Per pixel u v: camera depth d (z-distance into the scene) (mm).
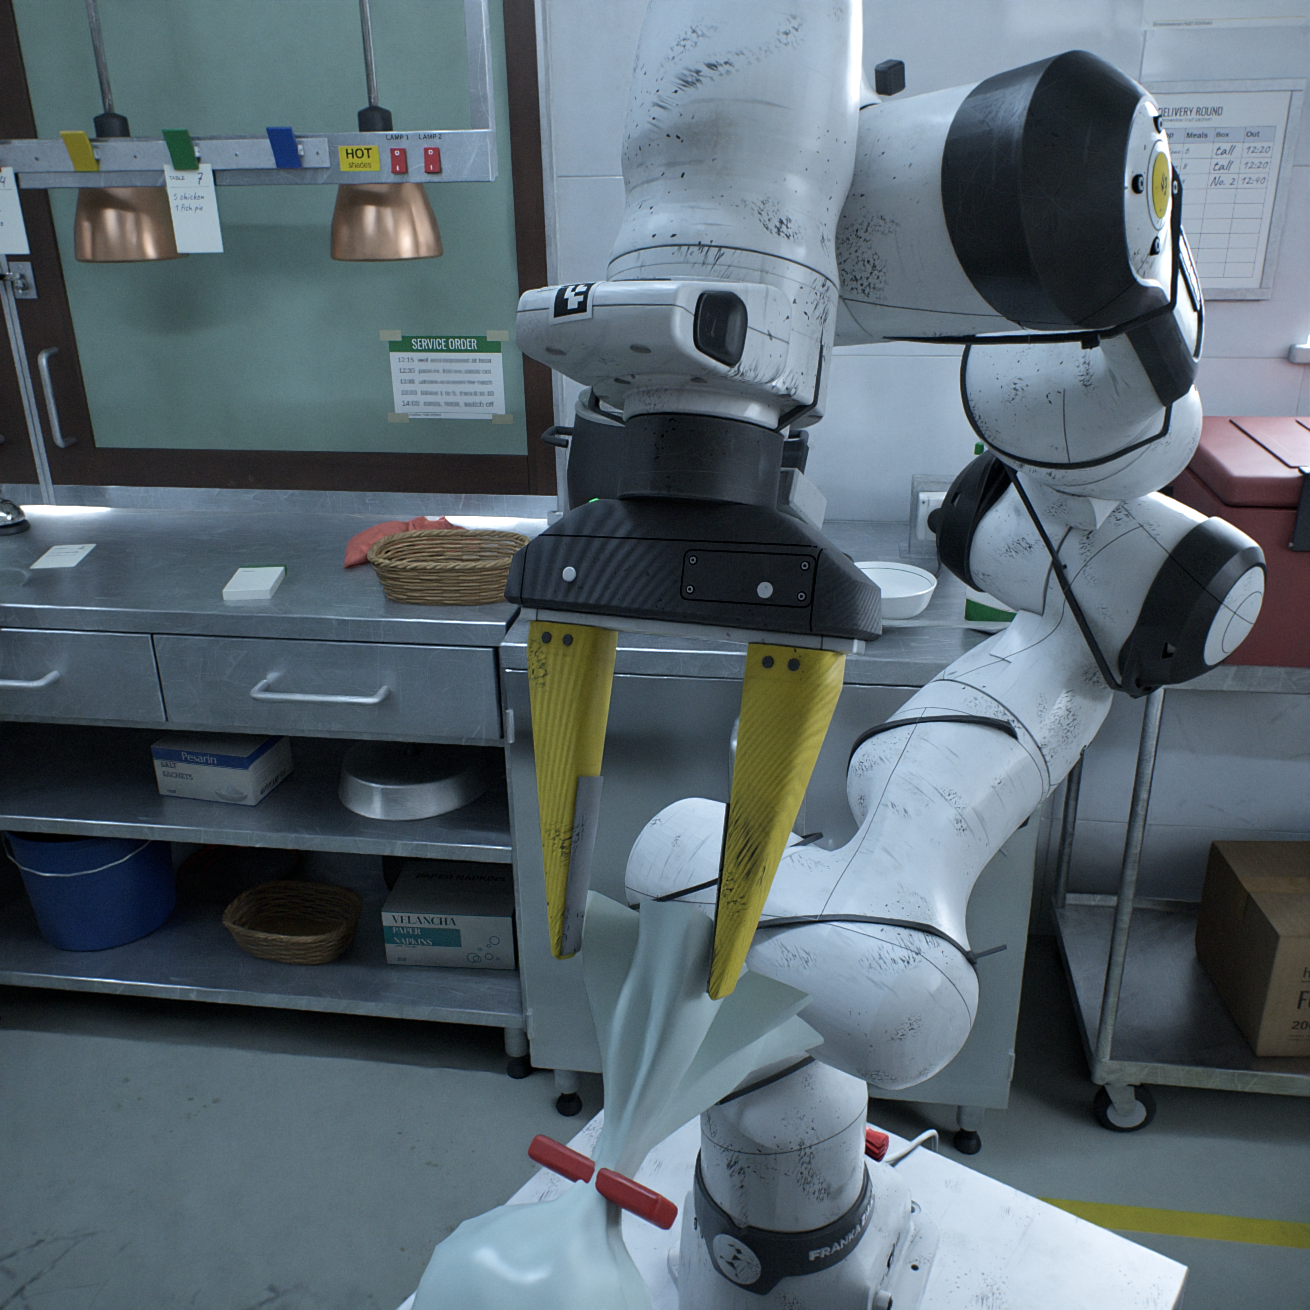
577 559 480
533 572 490
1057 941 2401
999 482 853
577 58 2108
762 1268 821
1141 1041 2117
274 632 1948
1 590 2063
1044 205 444
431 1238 1953
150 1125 2189
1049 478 731
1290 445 1863
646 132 451
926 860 748
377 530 2205
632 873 829
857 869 738
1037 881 2567
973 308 489
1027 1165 2068
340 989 2264
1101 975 2283
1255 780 2414
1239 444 1875
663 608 460
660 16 455
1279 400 2148
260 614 1940
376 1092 2254
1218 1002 2207
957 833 774
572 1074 2158
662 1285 942
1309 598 1758
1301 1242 1915
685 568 457
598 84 2118
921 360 2211
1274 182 2012
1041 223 447
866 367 2229
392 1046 2367
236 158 1853
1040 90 445
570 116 2144
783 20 437
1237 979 2140
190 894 2537
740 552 446
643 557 466
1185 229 2057
